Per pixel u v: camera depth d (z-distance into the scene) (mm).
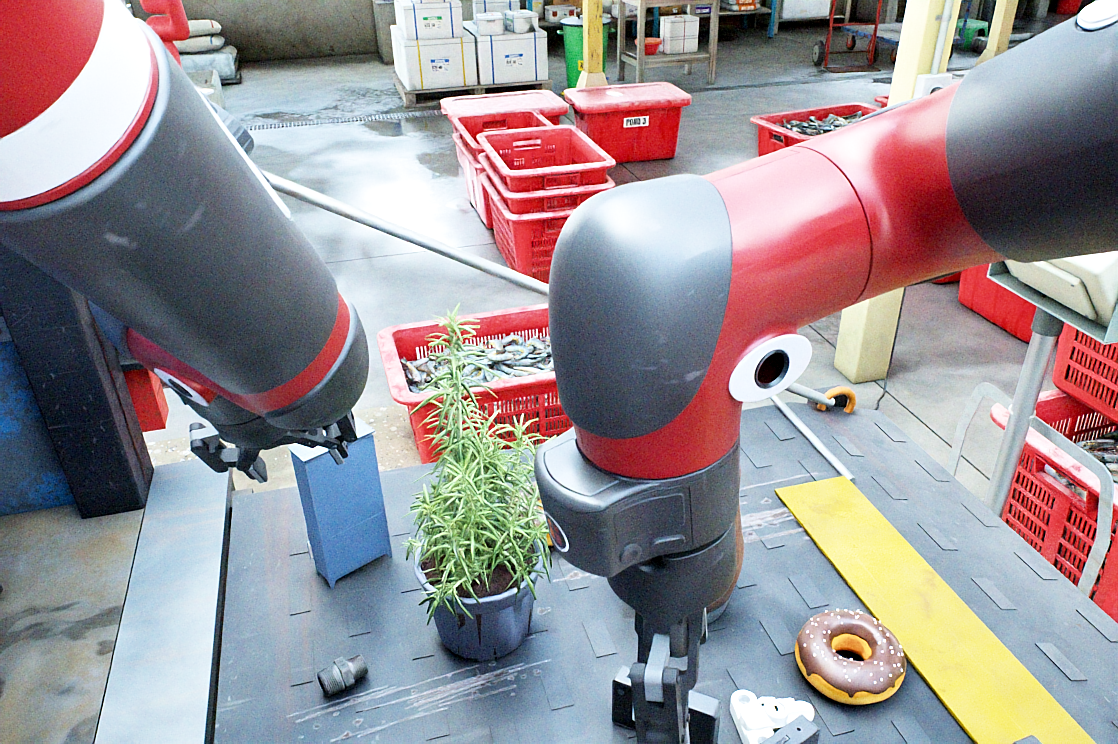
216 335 391
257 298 389
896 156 388
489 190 3527
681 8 7996
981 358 2907
